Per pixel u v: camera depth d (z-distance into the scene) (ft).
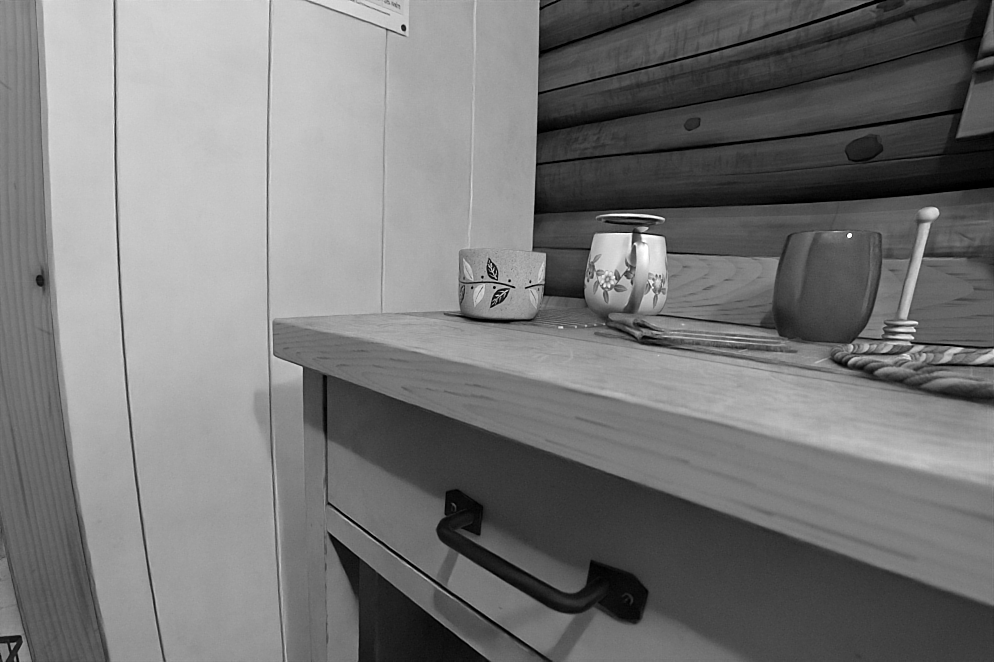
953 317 1.435
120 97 1.545
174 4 1.578
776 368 0.881
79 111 1.478
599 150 2.576
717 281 2.058
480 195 2.673
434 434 1.120
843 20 1.646
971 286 1.398
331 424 1.505
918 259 1.070
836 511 0.439
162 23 1.570
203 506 2.028
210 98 1.732
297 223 2.055
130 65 1.541
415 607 2.982
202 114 1.728
